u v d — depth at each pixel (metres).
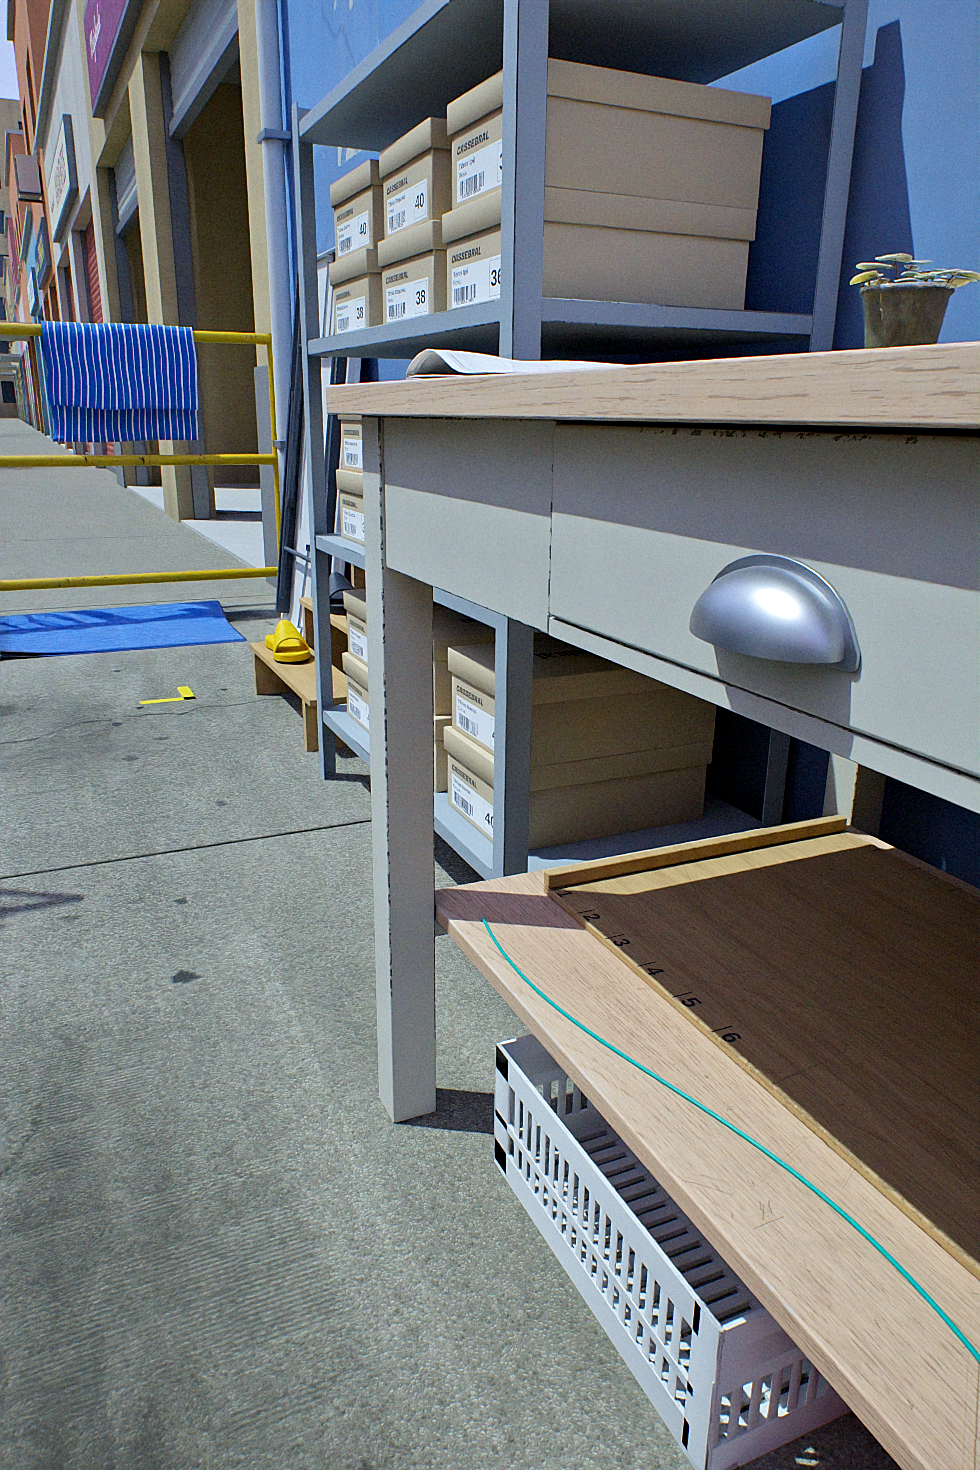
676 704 1.443
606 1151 1.045
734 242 1.278
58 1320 0.851
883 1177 0.659
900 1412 0.513
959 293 1.145
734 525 0.458
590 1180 0.838
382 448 0.878
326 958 1.419
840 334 1.313
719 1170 0.676
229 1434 0.758
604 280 1.220
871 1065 0.772
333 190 1.735
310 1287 0.886
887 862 1.125
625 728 1.416
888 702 0.387
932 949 0.942
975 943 0.954
